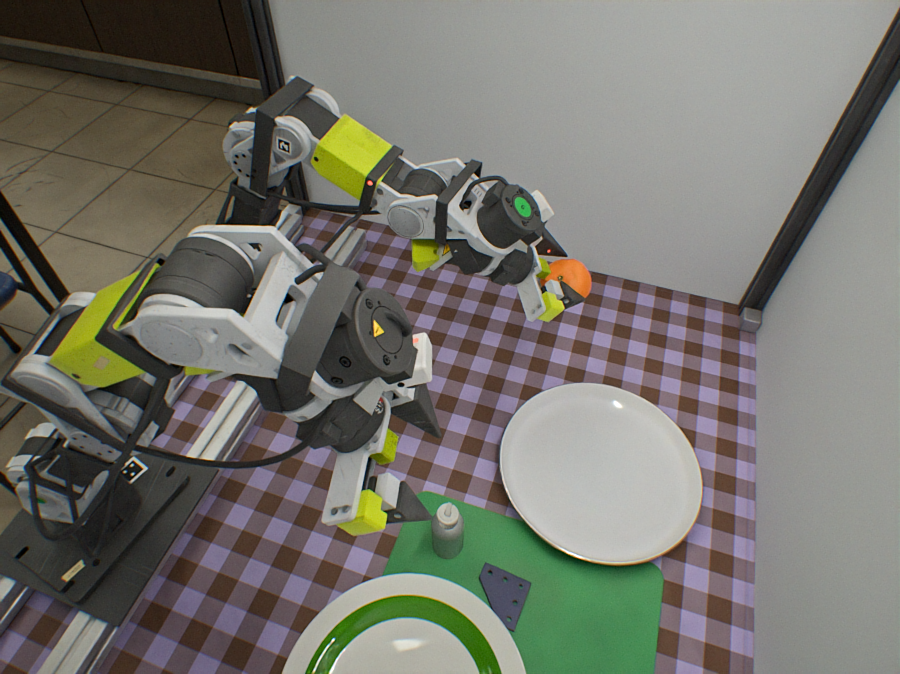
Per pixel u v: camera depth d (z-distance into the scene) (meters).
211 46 2.675
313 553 0.740
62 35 2.932
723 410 0.875
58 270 2.177
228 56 2.683
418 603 0.676
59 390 0.413
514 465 0.808
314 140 0.626
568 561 0.728
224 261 0.364
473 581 0.713
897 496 0.476
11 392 0.430
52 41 2.985
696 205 0.905
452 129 0.951
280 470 0.815
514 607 0.690
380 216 1.145
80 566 0.674
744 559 0.732
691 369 0.925
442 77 0.891
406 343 0.387
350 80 0.947
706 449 0.833
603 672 0.648
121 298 0.384
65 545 0.690
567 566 0.724
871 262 0.628
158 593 0.708
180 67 2.821
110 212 2.399
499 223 0.626
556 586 0.709
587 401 0.876
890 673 0.425
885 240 0.609
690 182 0.881
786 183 0.832
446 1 0.807
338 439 0.423
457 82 0.889
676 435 0.825
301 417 0.417
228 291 0.360
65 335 0.423
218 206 2.419
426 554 0.735
